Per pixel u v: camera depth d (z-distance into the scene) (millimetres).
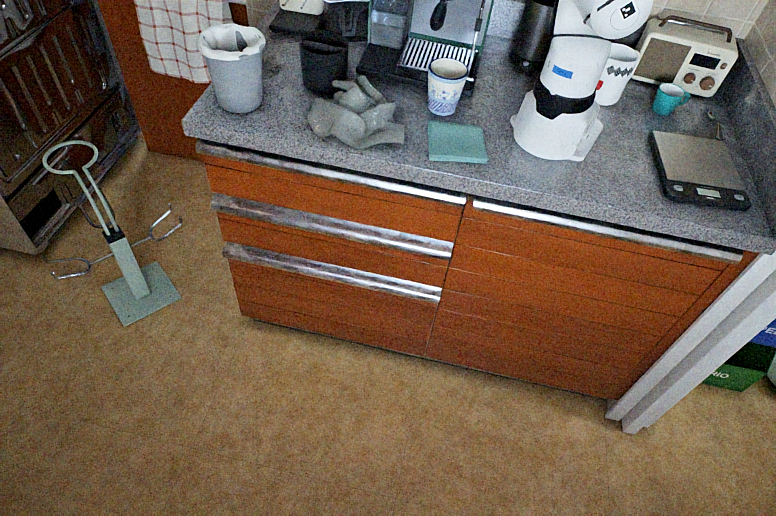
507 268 1266
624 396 1570
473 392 1699
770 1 1252
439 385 1705
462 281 1338
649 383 1484
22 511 1377
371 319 1555
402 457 1548
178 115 2116
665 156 1126
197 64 1828
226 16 1721
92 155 2055
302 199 1234
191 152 2255
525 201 1074
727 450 1645
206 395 1618
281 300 1579
